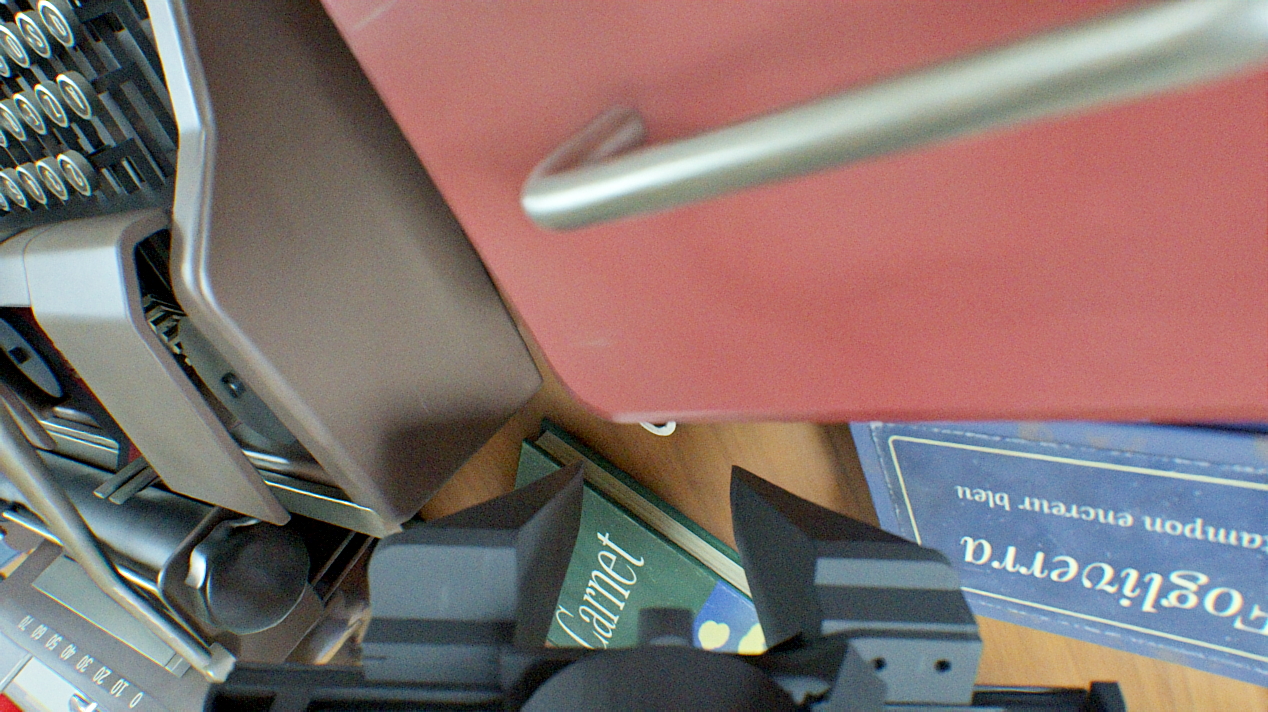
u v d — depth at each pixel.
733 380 0.158
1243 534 0.189
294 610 0.347
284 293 0.247
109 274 0.239
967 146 0.109
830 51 0.112
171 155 0.345
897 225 0.121
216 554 0.306
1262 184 0.094
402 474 0.275
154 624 0.299
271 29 0.243
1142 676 0.251
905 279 0.126
